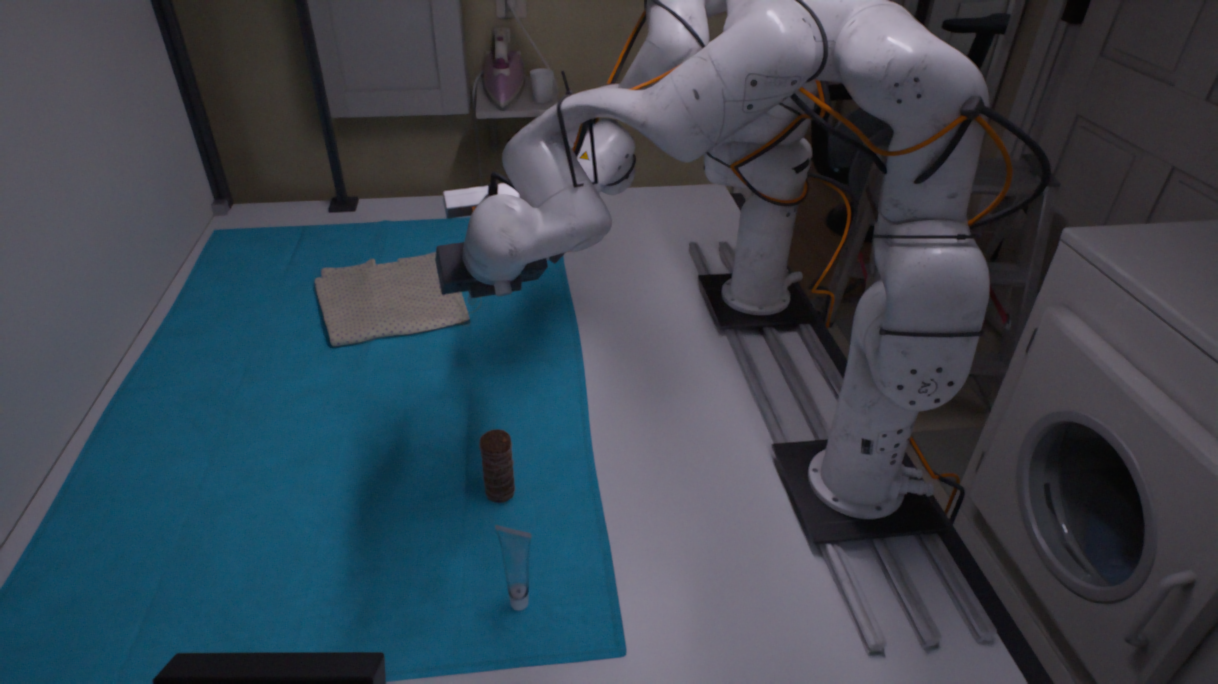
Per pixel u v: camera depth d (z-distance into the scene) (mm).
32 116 1091
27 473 1029
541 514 1021
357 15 1963
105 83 1294
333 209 1731
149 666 840
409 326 1347
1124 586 1298
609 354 1314
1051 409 1453
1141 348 1292
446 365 1282
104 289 1247
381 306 1379
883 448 936
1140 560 1260
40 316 1077
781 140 1146
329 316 1357
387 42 2009
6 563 950
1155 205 2057
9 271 1019
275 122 2220
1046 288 1513
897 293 742
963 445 2281
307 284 1484
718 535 997
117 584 925
